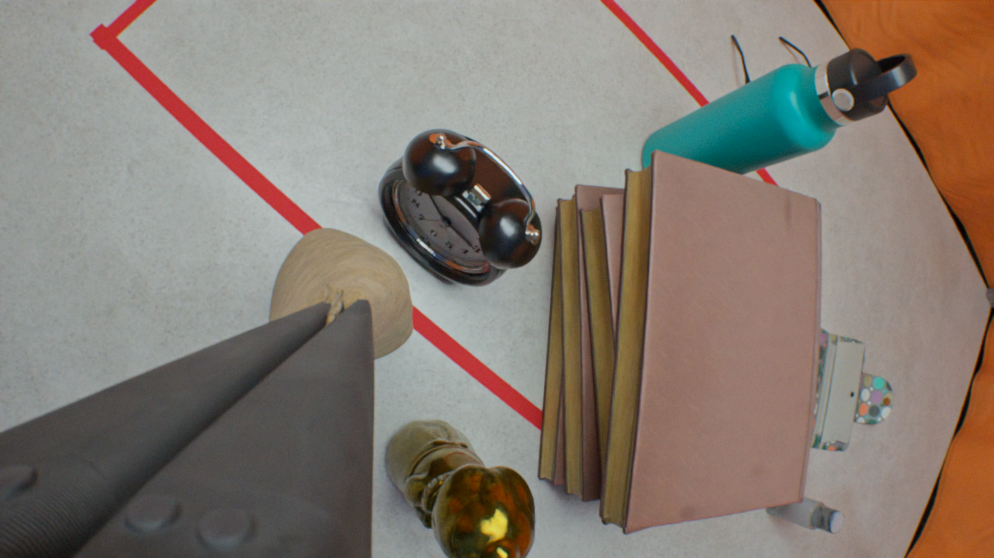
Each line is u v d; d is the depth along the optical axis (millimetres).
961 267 781
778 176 603
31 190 336
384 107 445
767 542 563
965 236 904
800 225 390
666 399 333
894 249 691
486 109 477
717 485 344
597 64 523
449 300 453
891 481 664
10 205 329
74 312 345
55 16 347
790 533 578
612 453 352
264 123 409
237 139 401
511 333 470
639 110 536
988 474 656
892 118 723
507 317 469
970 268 796
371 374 90
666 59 555
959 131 668
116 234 362
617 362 362
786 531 575
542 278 484
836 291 629
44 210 340
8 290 325
